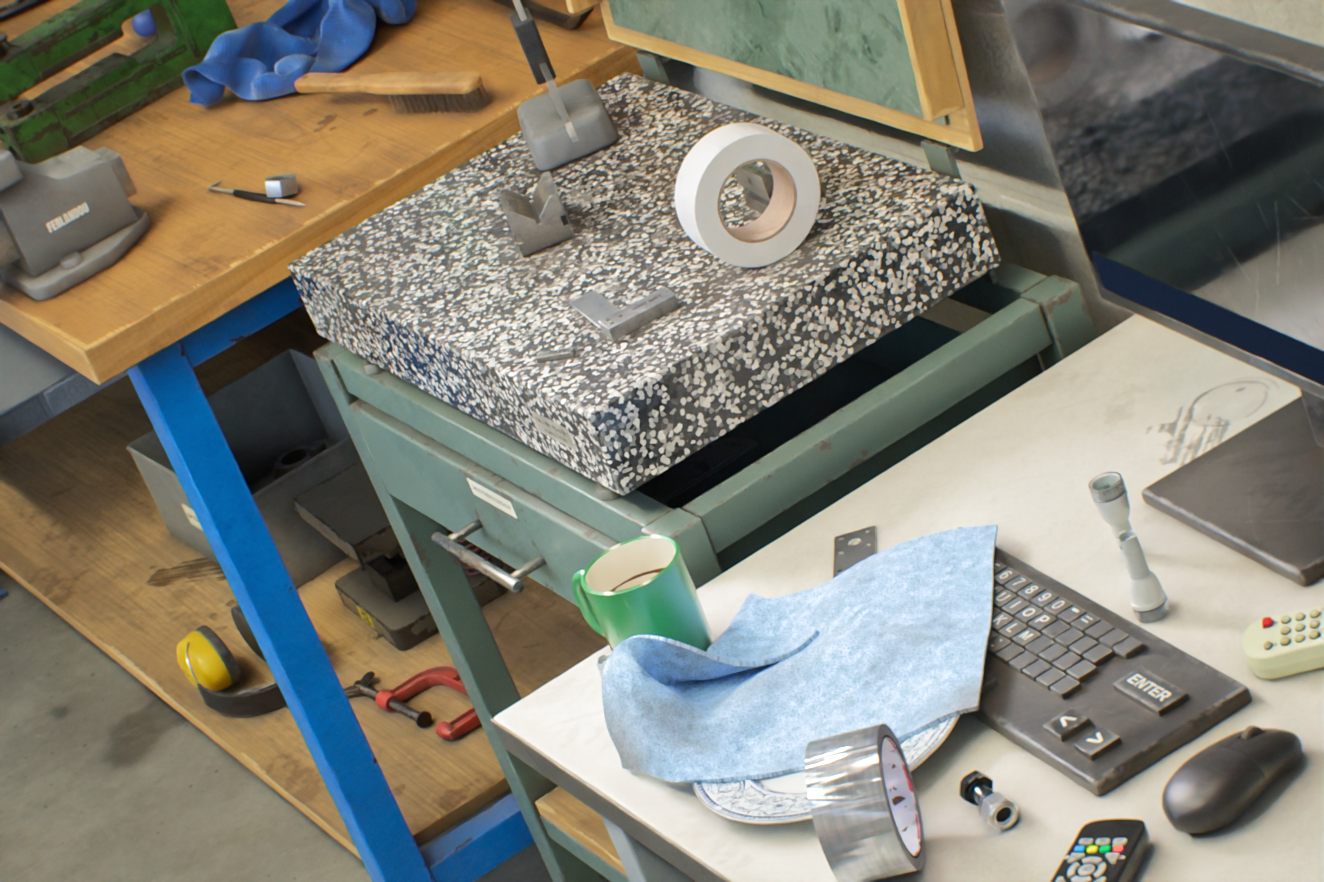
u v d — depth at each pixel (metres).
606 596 2.863
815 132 3.633
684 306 3.133
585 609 2.955
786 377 3.096
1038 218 3.316
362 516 4.314
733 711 2.782
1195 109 2.649
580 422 3.042
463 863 3.941
